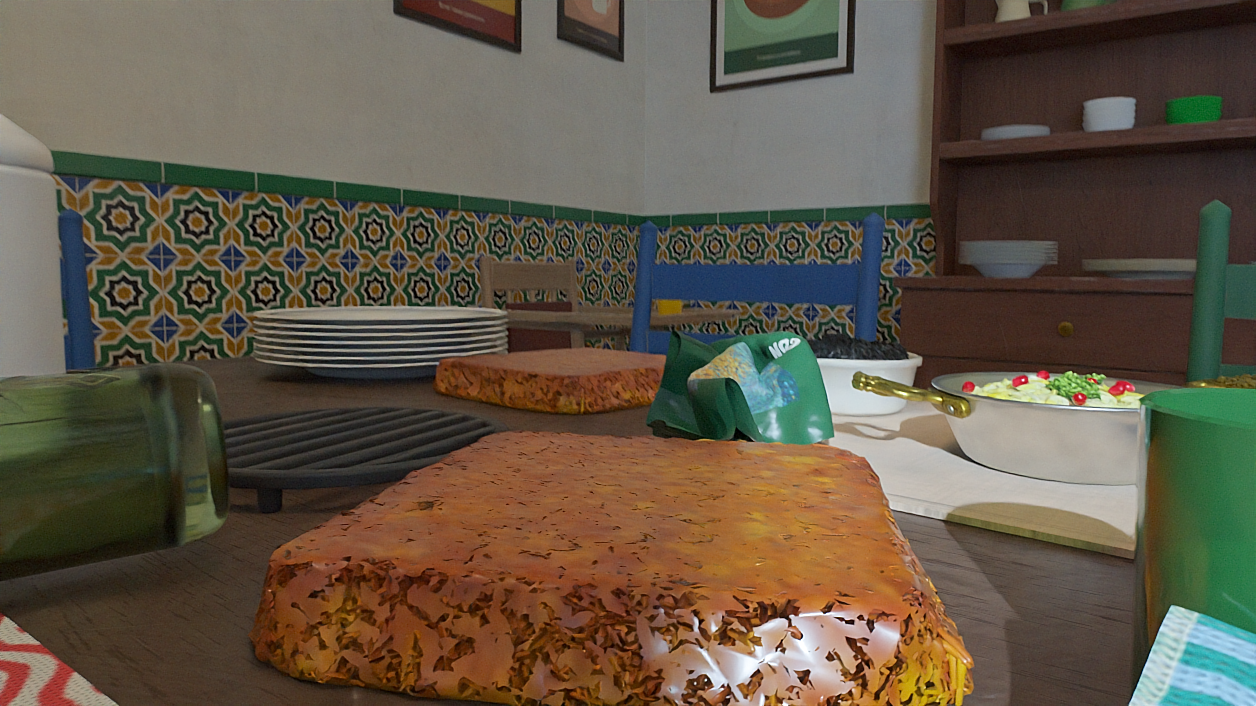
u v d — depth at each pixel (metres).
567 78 2.627
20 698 0.190
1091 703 0.195
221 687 0.199
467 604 0.200
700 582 0.197
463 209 2.280
